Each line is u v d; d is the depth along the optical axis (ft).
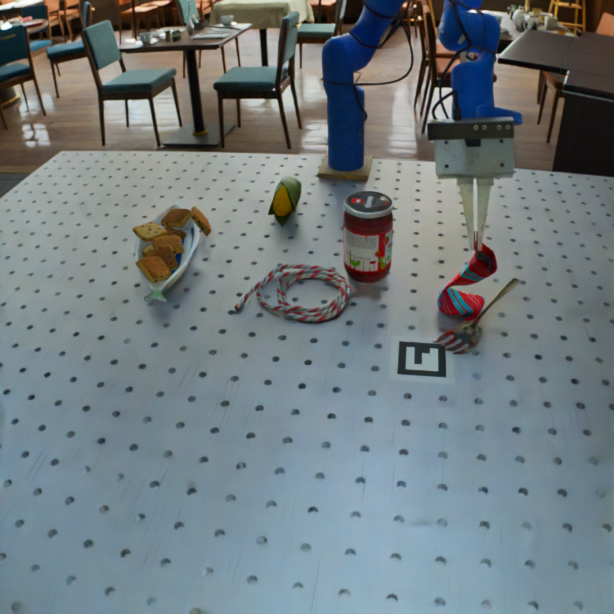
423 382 2.574
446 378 2.592
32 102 16.046
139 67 19.005
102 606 1.619
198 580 1.737
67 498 1.985
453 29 2.731
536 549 1.827
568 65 6.876
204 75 17.461
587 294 3.130
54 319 2.937
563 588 1.685
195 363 2.675
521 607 1.641
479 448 2.240
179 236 3.536
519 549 1.832
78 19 26.577
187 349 2.759
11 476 2.042
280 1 15.431
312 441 2.286
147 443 2.248
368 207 2.998
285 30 10.381
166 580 1.728
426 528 1.929
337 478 2.128
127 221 3.879
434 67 11.713
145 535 1.876
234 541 1.879
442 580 1.747
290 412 2.422
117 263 3.419
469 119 2.486
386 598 1.710
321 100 14.778
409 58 19.131
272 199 4.132
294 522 1.955
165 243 3.373
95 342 2.785
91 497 1.998
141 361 2.676
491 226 3.794
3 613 1.540
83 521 1.901
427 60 13.554
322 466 2.177
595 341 2.783
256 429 2.337
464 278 2.927
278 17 15.168
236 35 11.112
